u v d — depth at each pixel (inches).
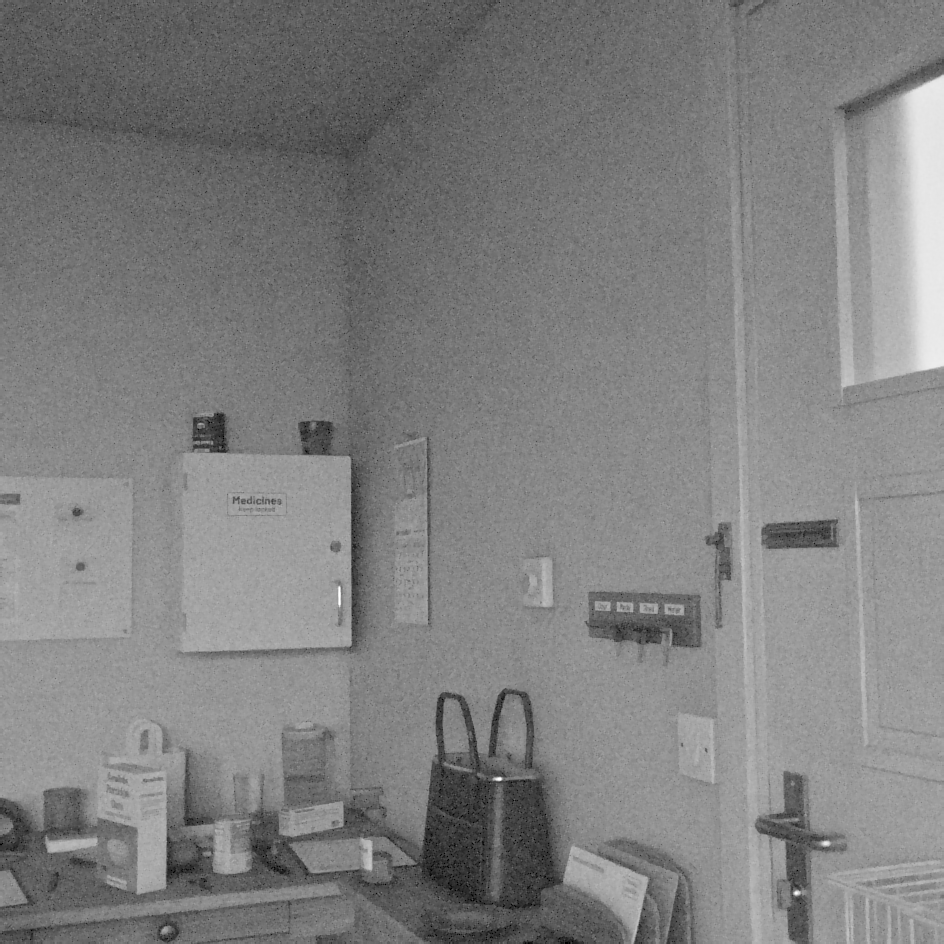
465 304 100.33
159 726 119.78
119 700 118.59
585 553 80.61
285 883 94.01
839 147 58.88
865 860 55.72
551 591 84.45
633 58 76.11
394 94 114.04
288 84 111.41
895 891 53.93
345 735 126.51
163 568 121.05
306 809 111.69
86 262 120.54
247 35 101.12
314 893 93.64
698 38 69.46
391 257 117.56
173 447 122.28
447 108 104.86
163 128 122.10
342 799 125.89
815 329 59.67
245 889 92.37
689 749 67.73
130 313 121.72
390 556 116.16
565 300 83.94
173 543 119.86
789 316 61.54
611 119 78.52
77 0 94.59
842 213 58.65
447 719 102.19
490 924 72.07
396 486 113.88
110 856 94.13
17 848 107.04
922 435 52.96
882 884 54.68
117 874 93.29
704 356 68.29
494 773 86.05
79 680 117.39
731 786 64.07
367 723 121.52
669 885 66.96
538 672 86.66
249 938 93.16
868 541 55.94
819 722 58.83
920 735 52.73
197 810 120.51
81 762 116.90
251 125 121.55
